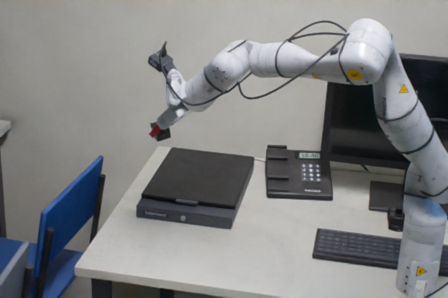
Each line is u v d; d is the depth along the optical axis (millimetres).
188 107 1827
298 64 1572
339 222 2191
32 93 2724
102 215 2854
